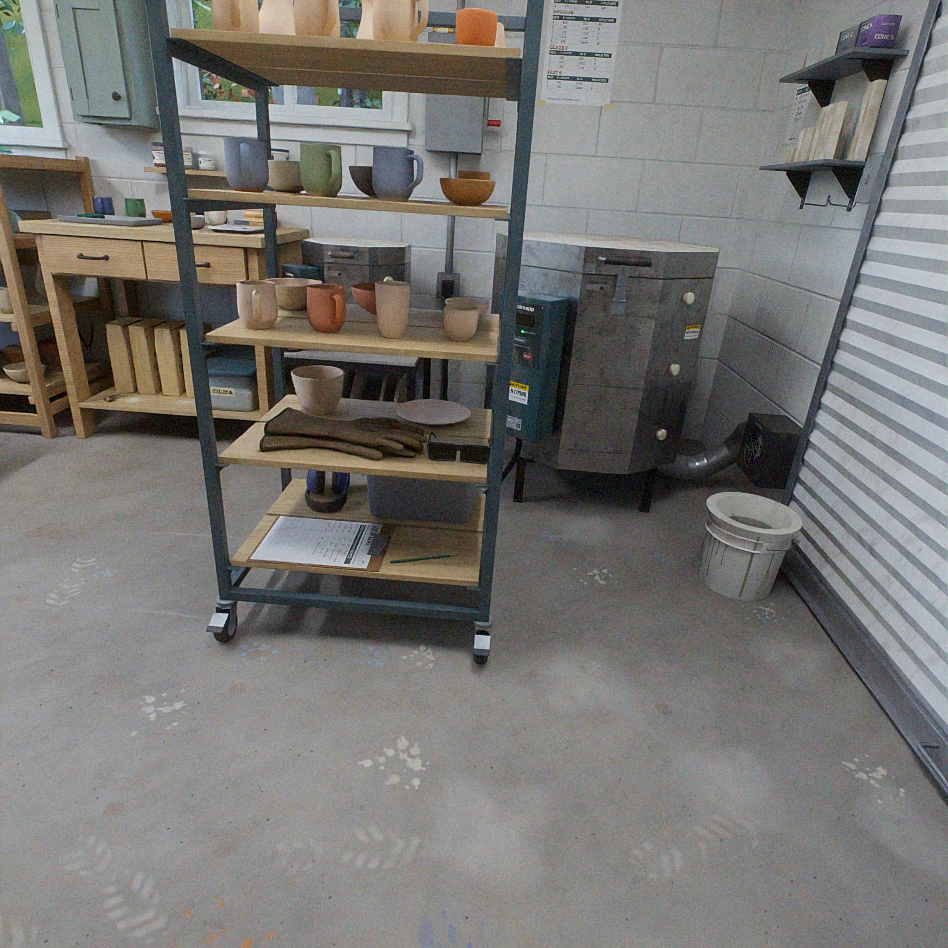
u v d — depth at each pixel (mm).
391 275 2429
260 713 1346
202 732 1291
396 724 1340
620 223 2716
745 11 2389
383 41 1049
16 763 1198
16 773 1178
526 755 1286
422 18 1091
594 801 1197
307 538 1594
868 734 1394
